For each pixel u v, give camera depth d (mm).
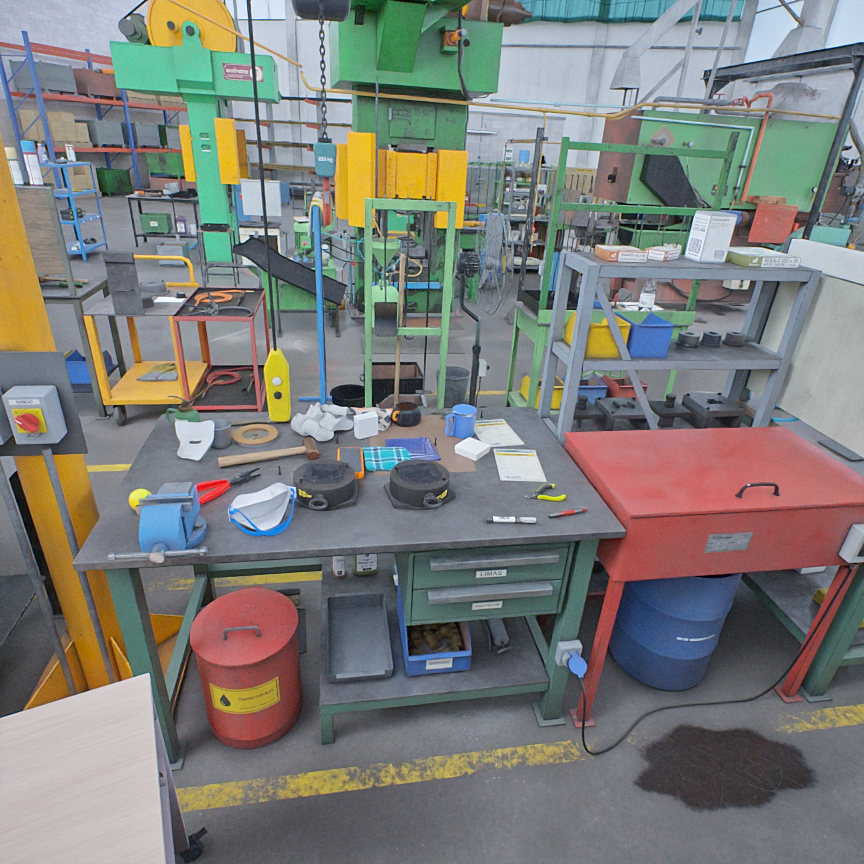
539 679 1980
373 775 1852
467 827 1726
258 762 1871
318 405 2092
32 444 1570
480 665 2020
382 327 3367
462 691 1927
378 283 6498
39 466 1617
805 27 6372
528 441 2089
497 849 1676
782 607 2367
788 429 2257
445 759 1914
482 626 2185
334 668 1973
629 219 7064
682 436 2112
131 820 1025
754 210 6946
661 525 1677
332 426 2018
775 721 2112
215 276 8115
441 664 1948
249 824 1701
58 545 1739
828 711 2162
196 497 1531
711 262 2037
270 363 1651
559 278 2130
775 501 1739
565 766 1914
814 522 1775
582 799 1819
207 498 1632
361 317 6584
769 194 6806
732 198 6755
